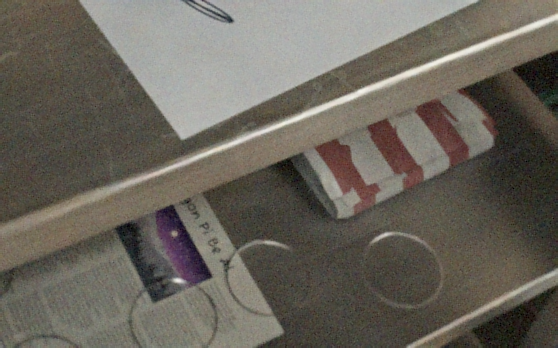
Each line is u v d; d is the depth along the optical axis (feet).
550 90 4.084
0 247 1.228
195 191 1.378
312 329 2.448
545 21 1.586
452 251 2.651
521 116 3.008
